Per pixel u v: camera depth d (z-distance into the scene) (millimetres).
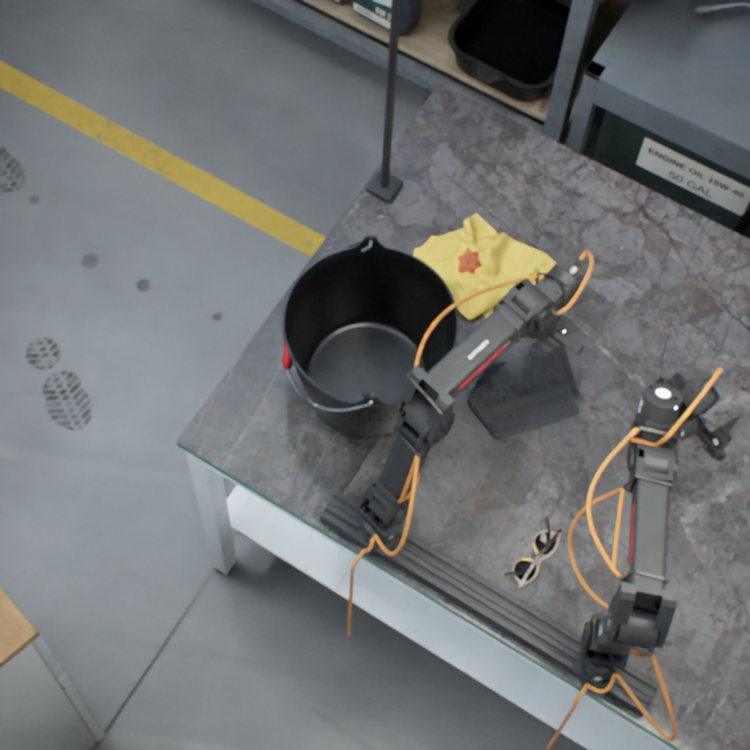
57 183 3760
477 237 2853
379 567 2536
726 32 3265
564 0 3783
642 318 2780
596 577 2527
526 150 2962
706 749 2392
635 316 2782
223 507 2937
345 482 2597
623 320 2777
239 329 3571
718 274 2833
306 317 2624
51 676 2588
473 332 2199
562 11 3785
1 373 3492
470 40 3729
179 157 3812
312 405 2639
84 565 3267
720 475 2628
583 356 2736
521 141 2973
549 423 2667
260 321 3583
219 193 3762
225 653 3181
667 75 3201
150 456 3400
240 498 3103
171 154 3816
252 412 2658
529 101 3674
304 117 3888
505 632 2464
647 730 2410
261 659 3177
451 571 2491
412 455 2265
